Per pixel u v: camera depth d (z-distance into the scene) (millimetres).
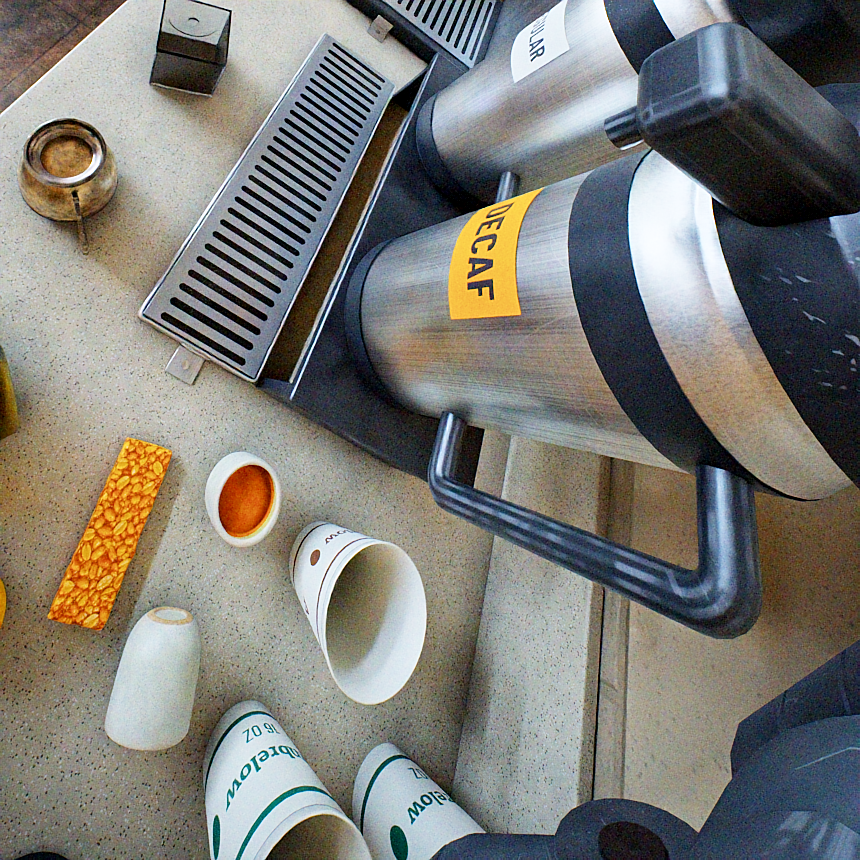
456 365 281
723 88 130
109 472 388
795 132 129
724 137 134
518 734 388
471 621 465
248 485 391
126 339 430
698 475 184
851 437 136
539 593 437
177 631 334
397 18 721
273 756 310
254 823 271
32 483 365
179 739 309
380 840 335
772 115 128
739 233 158
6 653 326
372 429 383
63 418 389
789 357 144
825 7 237
